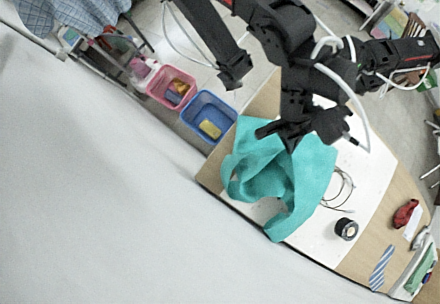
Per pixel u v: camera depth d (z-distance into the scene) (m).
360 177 0.478
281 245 0.466
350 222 0.423
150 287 0.101
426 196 1.322
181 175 0.464
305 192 0.397
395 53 0.205
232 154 0.440
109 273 0.082
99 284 0.066
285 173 0.384
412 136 1.351
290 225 0.402
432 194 1.321
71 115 0.219
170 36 1.387
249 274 0.219
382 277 0.458
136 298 0.080
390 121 1.356
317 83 0.187
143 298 0.085
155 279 0.113
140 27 1.397
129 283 0.089
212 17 0.258
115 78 1.178
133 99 1.314
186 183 0.432
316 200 0.406
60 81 0.257
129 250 0.122
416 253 0.472
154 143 0.564
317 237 0.471
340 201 0.475
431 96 1.329
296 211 0.386
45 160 0.097
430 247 0.397
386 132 1.351
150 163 0.368
